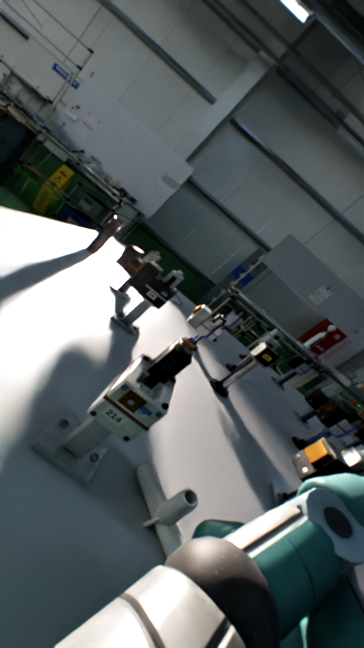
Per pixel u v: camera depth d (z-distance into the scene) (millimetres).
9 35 5330
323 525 77
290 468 420
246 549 66
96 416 154
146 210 4460
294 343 3532
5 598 113
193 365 489
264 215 5622
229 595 55
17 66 5307
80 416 209
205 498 240
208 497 244
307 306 6019
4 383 194
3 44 5387
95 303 412
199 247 5974
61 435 185
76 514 158
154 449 246
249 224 5708
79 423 203
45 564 130
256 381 721
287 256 4125
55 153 5662
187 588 54
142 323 482
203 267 6083
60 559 136
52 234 533
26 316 272
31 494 150
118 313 426
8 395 189
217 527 123
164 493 214
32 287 324
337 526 78
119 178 4377
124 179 4371
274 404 659
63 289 376
